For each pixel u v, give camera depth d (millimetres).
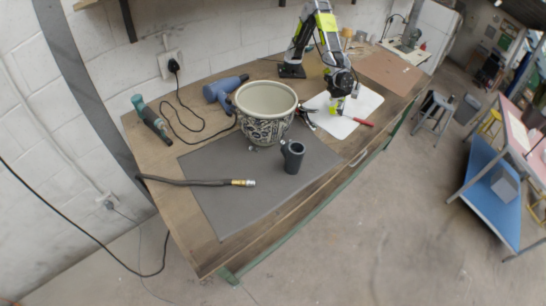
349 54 1313
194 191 612
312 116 843
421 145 2045
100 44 583
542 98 1025
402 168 1826
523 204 1478
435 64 2394
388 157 1907
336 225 1469
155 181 627
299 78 1033
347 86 682
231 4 838
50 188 724
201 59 950
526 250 835
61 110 606
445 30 1989
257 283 1202
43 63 451
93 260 1157
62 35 449
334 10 1253
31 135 541
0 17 220
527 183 1700
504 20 2507
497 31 2869
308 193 625
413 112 2440
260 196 612
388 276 1206
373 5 1533
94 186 914
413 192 1653
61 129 646
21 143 514
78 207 915
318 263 1292
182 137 751
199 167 668
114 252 1228
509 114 1164
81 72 588
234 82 898
